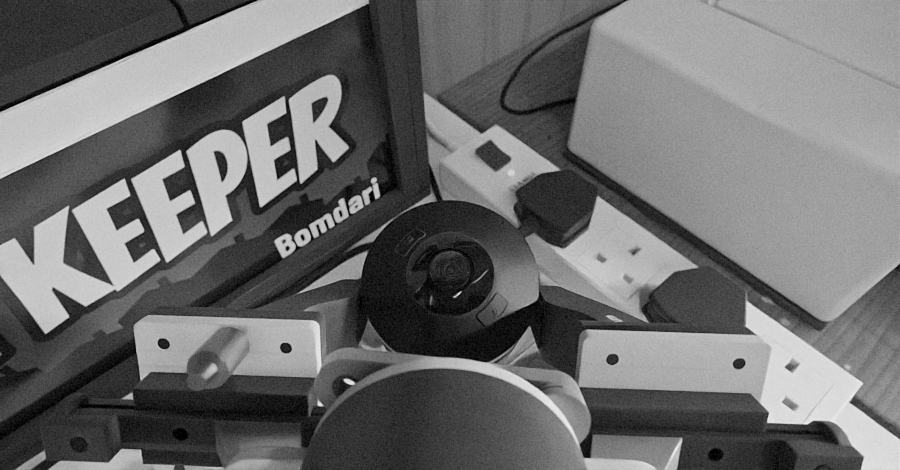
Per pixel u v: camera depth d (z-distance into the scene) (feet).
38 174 0.807
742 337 0.414
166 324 0.415
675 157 1.393
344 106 1.120
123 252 0.983
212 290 1.189
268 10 0.897
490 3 1.888
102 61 0.791
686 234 1.519
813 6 1.352
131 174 0.903
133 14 0.800
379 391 0.311
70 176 0.839
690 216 1.467
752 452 0.394
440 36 1.826
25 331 0.949
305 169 1.154
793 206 1.214
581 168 1.708
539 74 2.016
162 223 1.001
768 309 1.415
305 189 1.190
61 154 0.811
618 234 1.233
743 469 0.398
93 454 0.391
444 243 0.592
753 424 0.395
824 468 0.378
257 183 1.091
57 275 0.925
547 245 1.224
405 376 0.318
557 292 0.627
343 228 1.316
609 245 1.216
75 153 0.823
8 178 0.783
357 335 0.612
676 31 1.313
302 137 1.096
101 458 0.392
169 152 0.924
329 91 1.071
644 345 0.409
